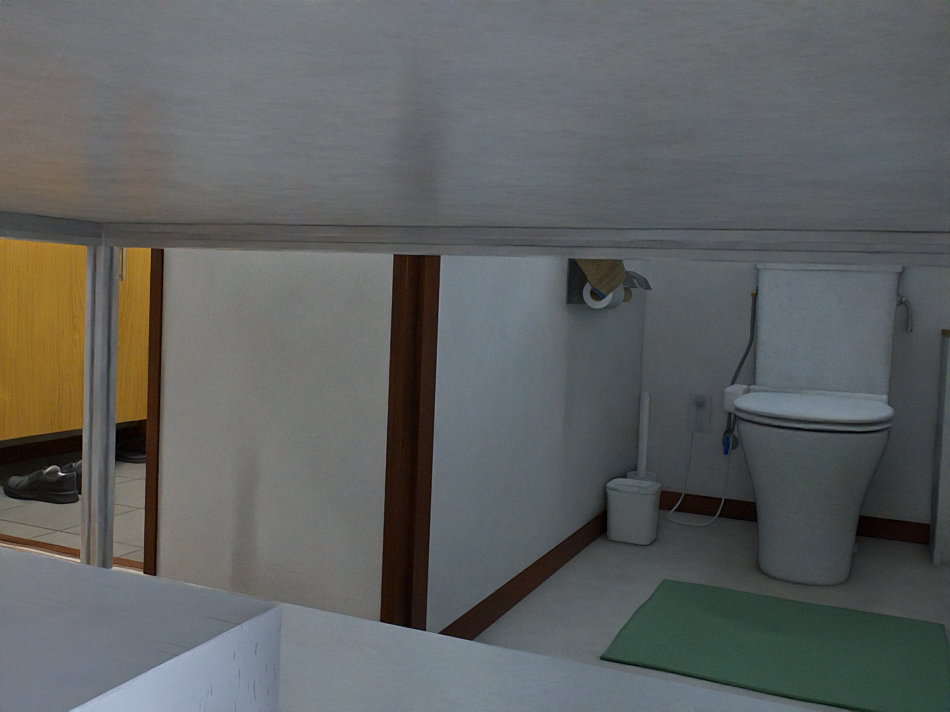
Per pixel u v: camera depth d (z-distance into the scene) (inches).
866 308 99.43
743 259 39.08
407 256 55.72
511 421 76.02
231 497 61.91
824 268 100.69
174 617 25.79
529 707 38.85
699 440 115.25
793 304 102.44
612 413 105.81
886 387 99.48
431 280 58.90
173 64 13.58
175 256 63.25
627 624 74.55
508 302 73.85
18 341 112.21
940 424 99.01
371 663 42.73
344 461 58.22
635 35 11.12
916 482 105.45
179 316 63.26
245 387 61.17
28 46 12.87
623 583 85.97
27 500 108.10
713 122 16.26
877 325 99.07
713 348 114.23
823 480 84.15
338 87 14.68
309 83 14.48
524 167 22.95
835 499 85.32
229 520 62.03
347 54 12.59
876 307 99.03
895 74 12.45
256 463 60.99
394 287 56.14
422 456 58.19
